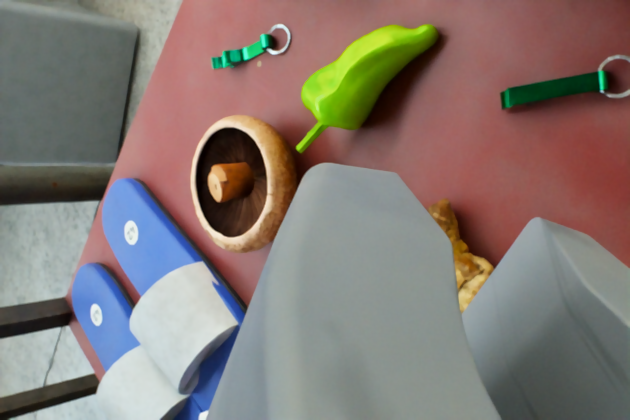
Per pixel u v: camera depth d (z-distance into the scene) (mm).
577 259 105
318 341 64
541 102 363
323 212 89
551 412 102
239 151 486
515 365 110
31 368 2032
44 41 1316
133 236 615
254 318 75
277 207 454
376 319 70
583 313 97
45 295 1921
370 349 65
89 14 1419
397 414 59
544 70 361
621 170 337
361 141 450
